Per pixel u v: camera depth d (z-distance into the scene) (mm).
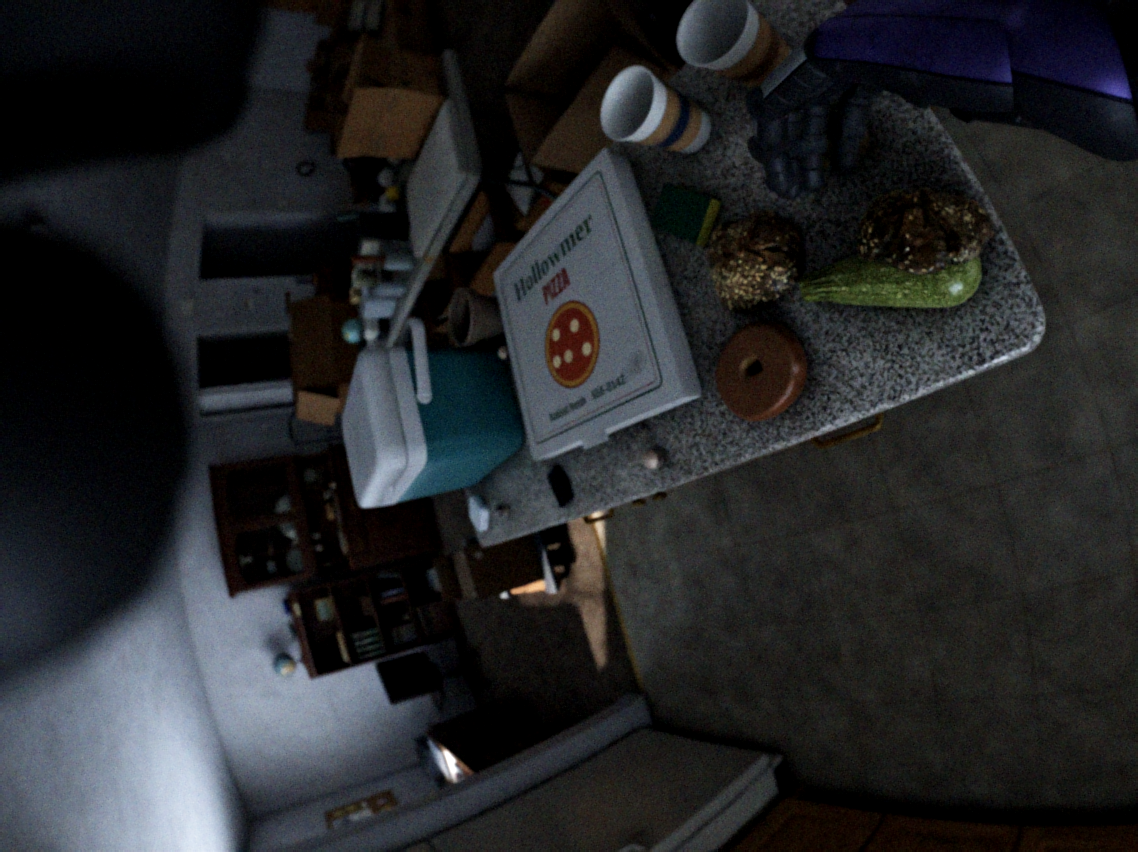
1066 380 816
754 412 484
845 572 1351
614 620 2322
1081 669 787
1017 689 924
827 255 430
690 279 572
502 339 963
